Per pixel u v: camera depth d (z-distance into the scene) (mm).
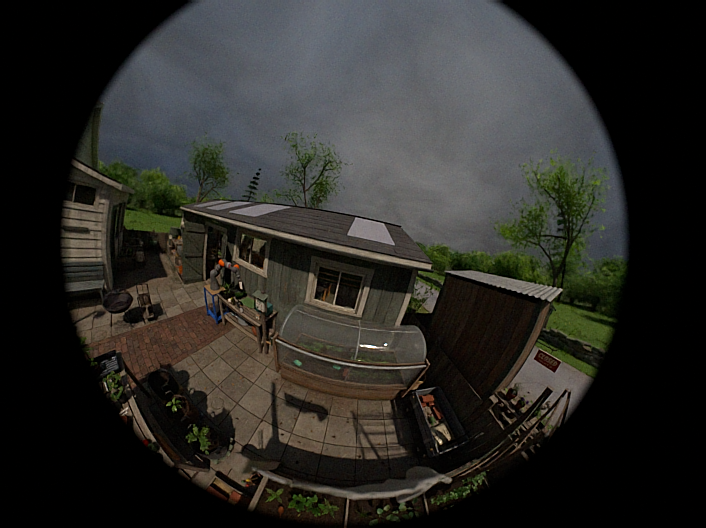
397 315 1810
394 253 1725
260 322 1476
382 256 1703
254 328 1530
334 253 1769
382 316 1837
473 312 1030
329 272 2129
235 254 2170
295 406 657
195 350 609
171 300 928
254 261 5427
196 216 2536
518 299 427
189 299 1388
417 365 883
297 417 504
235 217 2117
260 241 6022
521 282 622
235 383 600
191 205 2900
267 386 812
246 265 2138
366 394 928
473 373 495
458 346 989
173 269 1696
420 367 832
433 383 865
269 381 910
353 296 5442
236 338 1397
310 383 1014
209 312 1437
